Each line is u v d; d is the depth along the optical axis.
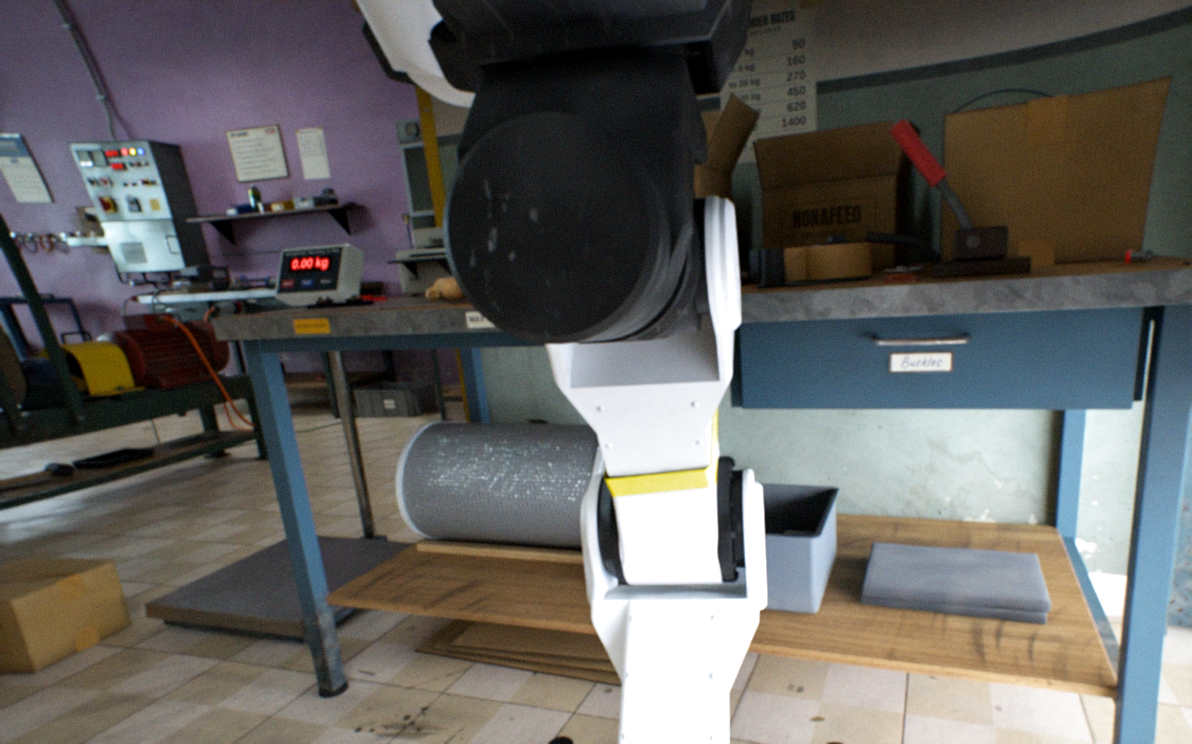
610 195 0.367
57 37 5.267
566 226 0.373
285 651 1.804
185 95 5.082
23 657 1.812
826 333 1.021
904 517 1.761
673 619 0.792
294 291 2.081
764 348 1.055
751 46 1.619
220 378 3.504
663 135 0.406
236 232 5.270
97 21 5.131
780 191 1.427
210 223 5.117
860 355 1.014
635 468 0.721
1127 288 0.877
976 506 1.729
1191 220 1.450
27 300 2.807
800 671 1.555
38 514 3.090
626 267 0.373
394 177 4.727
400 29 0.697
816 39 1.575
